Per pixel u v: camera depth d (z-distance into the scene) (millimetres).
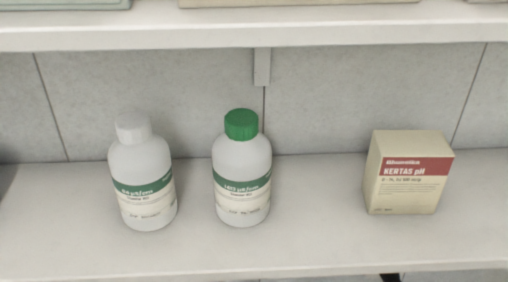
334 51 521
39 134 571
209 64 522
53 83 526
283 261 478
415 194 508
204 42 307
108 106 550
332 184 567
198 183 567
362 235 505
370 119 585
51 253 485
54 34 298
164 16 310
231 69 528
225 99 553
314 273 480
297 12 316
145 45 306
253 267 472
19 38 298
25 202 541
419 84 556
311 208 536
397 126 595
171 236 503
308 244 495
